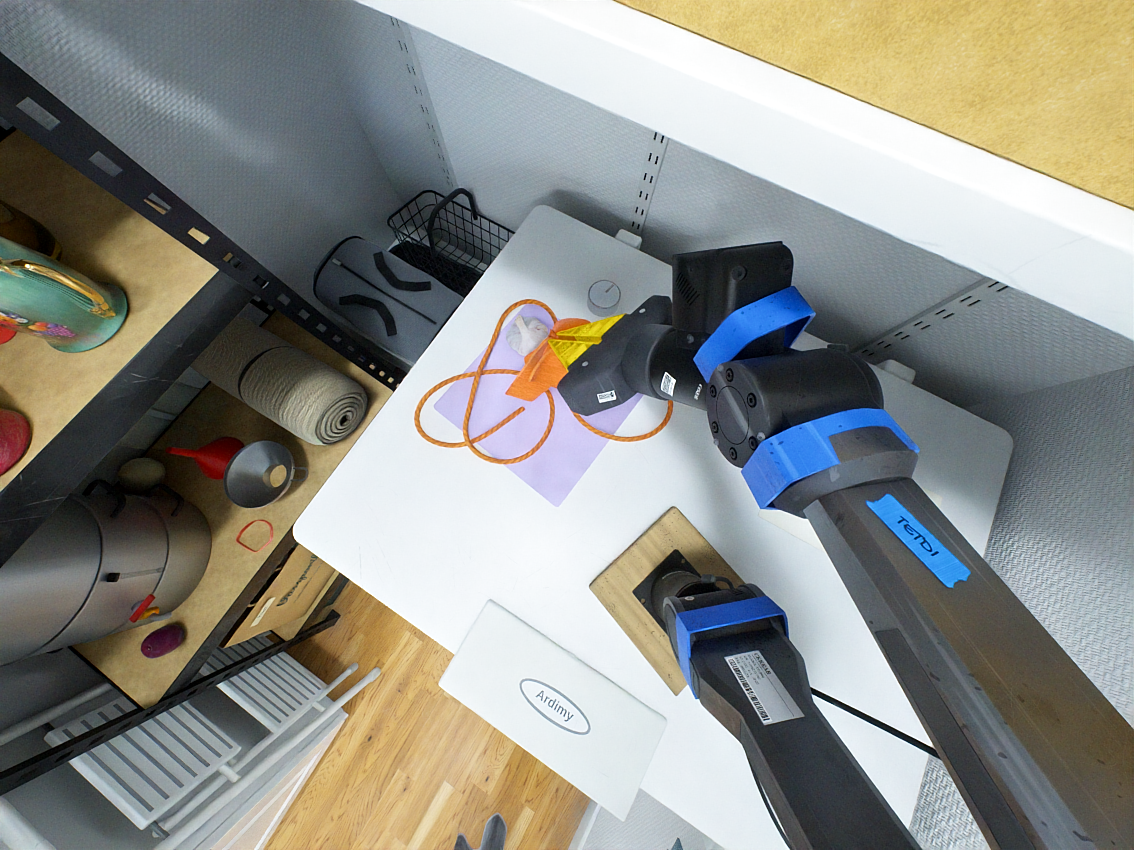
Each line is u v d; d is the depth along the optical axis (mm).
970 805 100
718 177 512
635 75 105
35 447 350
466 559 458
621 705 412
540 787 1071
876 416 145
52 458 354
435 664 1155
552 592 448
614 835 888
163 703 664
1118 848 80
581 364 319
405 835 1042
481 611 439
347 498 478
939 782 402
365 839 1040
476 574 454
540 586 450
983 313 480
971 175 88
